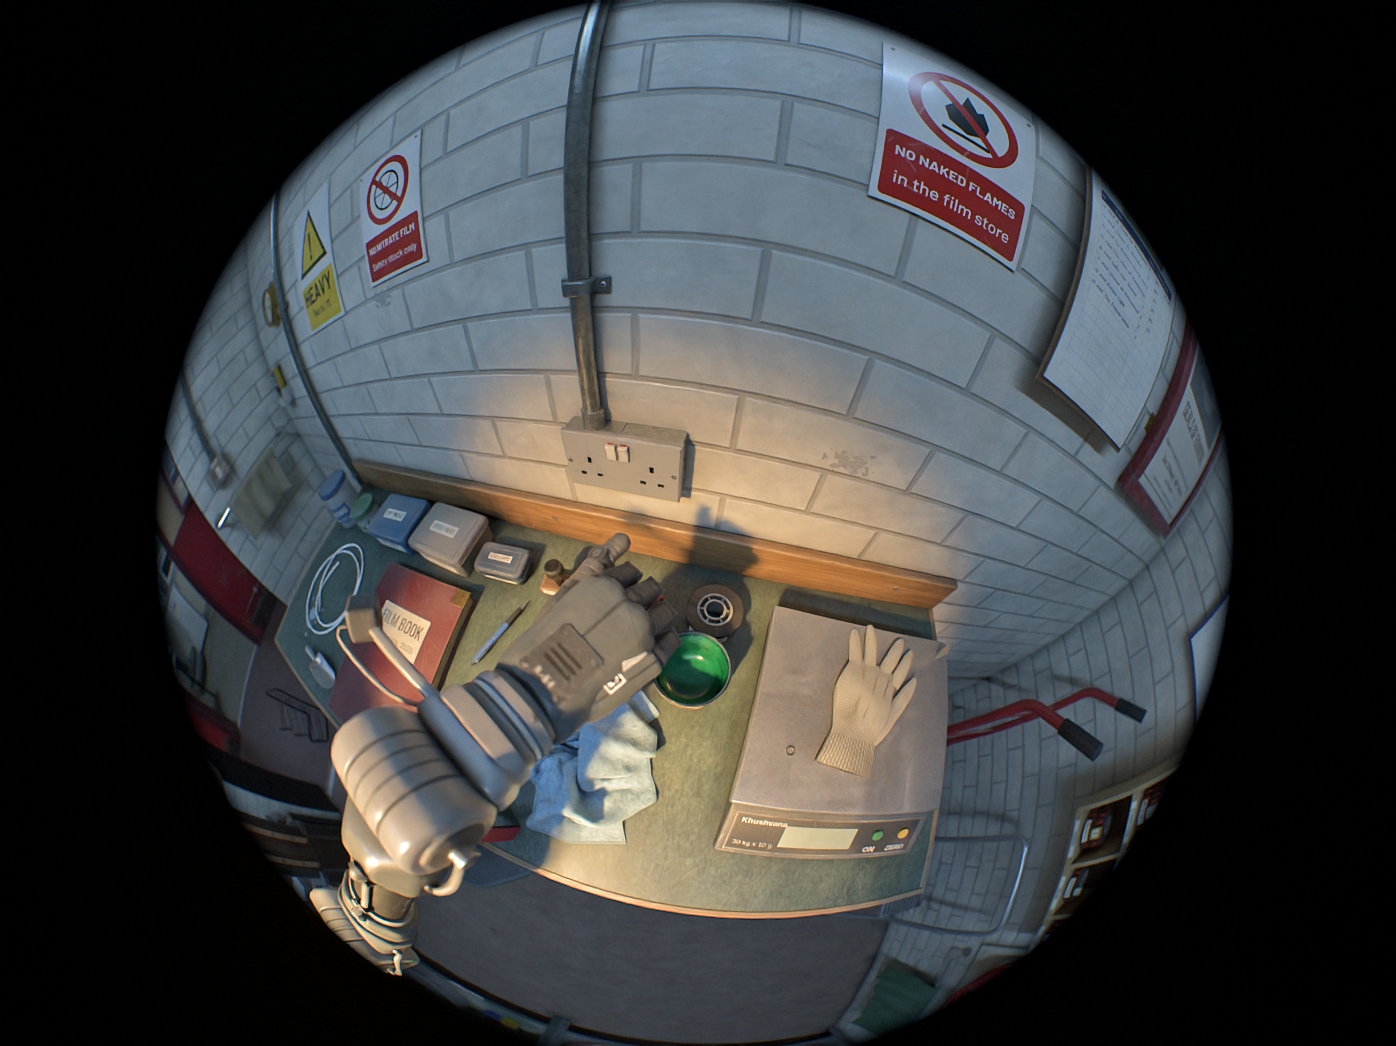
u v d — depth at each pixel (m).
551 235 0.205
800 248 0.193
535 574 0.507
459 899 0.471
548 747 0.141
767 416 0.330
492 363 0.327
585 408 0.336
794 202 0.162
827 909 0.208
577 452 0.375
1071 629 0.501
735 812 0.286
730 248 0.206
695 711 0.400
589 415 0.339
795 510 0.426
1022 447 0.253
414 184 0.117
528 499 0.501
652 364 0.308
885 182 0.121
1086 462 0.215
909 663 0.377
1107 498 0.225
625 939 0.527
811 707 0.353
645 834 0.291
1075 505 0.266
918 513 0.377
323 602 0.393
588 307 0.250
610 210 0.187
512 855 0.239
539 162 0.140
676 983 0.364
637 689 0.188
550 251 0.219
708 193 0.168
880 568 0.464
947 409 0.262
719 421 0.347
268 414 0.362
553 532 0.559
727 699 0.413
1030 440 0.242
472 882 0.461
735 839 0.274
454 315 0.273
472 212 0.173
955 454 0.297
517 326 0.286
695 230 0.197
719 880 0.252
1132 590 0.282
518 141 0.115
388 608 0.400
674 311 0.260
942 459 0.307
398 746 0.084
